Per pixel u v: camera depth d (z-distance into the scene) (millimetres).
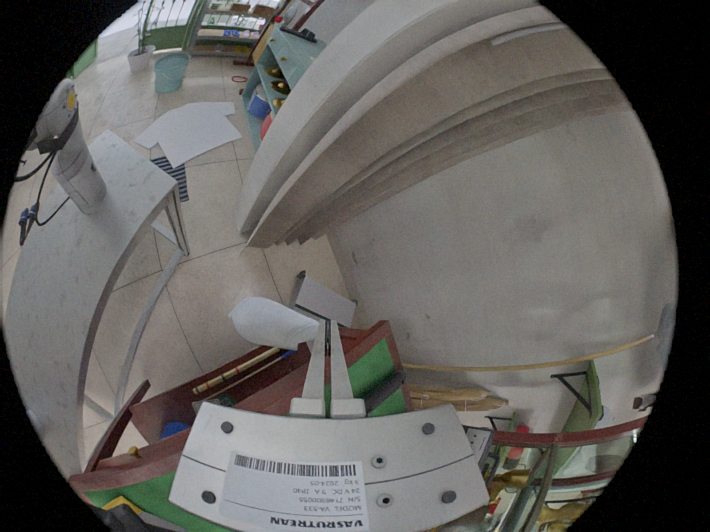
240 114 1067
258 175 635
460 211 709
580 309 362
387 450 58
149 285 677
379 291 1222
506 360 695
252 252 1065
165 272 650
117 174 214
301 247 1273
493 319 723
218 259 937
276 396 280
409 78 169
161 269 729
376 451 58
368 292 1298
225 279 949
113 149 188
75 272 143
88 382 295
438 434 61
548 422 453
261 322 271
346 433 66
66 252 121
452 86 193
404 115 289
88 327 158
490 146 417
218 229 952
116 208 224
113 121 381
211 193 935
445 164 566
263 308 277
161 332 684
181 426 399
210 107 900
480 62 122
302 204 648
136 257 637
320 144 352
